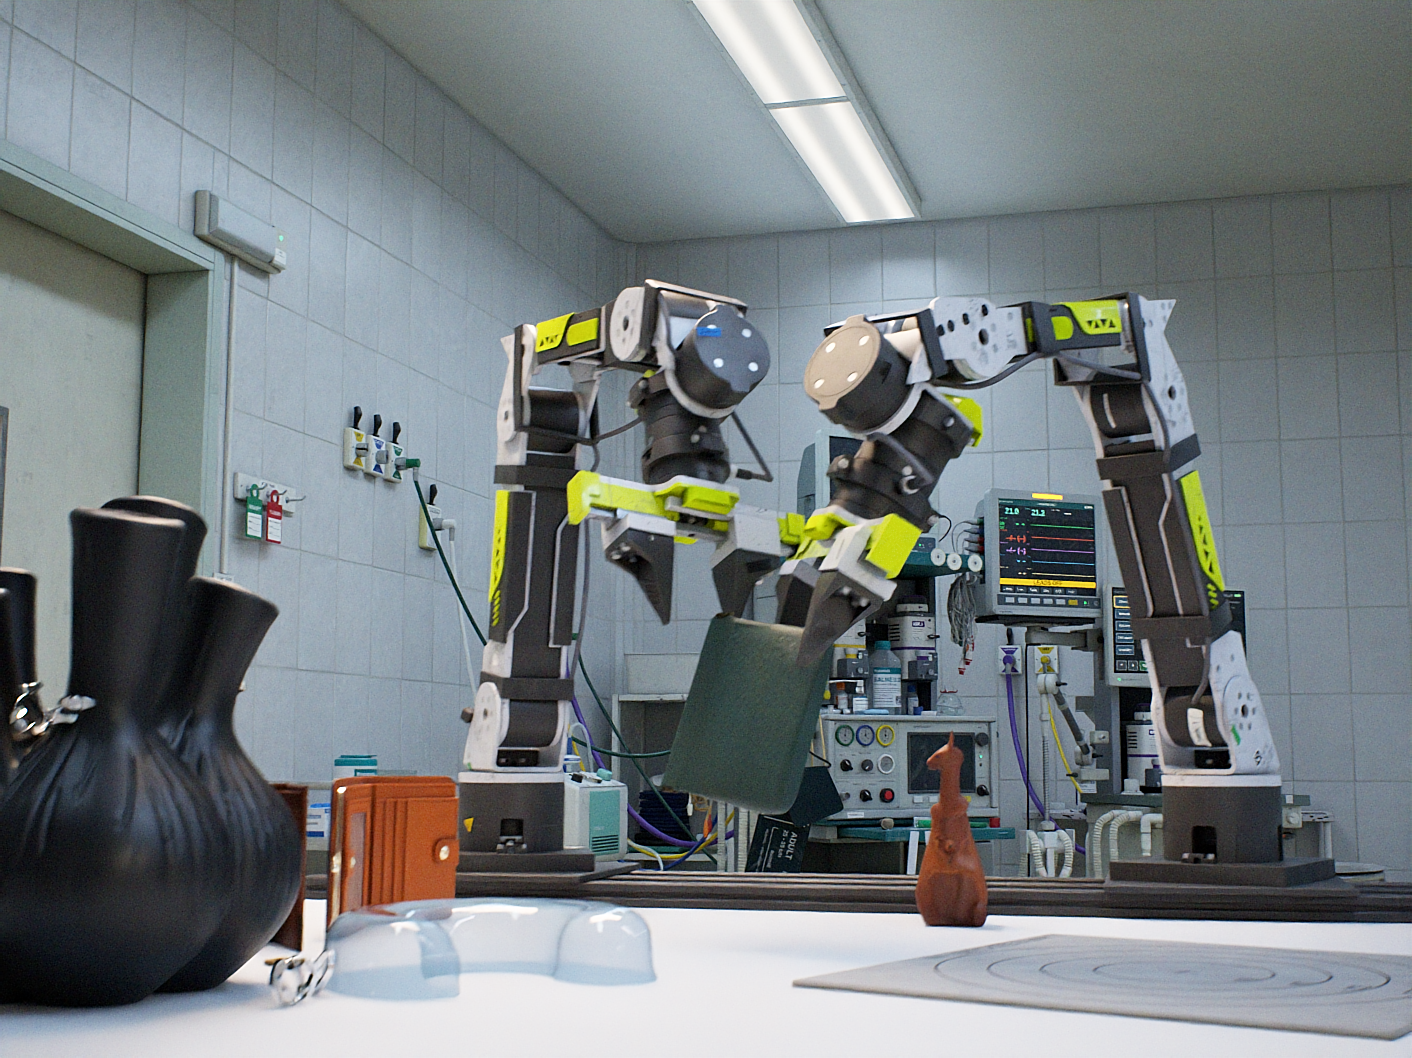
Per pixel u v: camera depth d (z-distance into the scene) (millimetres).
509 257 5961
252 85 4365
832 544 1186
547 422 1558
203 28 4155
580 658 6236
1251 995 909
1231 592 5447
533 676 1569
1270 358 6383
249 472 4295
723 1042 788
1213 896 1370
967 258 6730
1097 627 5516
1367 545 6216
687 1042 788
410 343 5194
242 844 928
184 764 931
